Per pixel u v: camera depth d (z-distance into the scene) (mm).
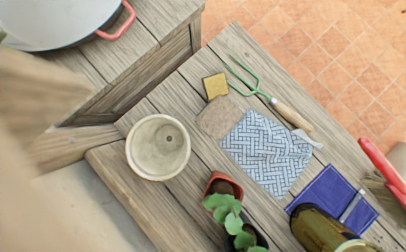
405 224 345
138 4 321
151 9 320
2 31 260
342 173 370
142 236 283
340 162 373
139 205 258
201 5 322
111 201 285
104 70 307
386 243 354
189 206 364
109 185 255
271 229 357
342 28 1318
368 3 1341
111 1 318
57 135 229
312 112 386
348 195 363
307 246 297
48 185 221
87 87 156
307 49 1298
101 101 344
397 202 330
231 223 258
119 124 385
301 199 364
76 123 334
